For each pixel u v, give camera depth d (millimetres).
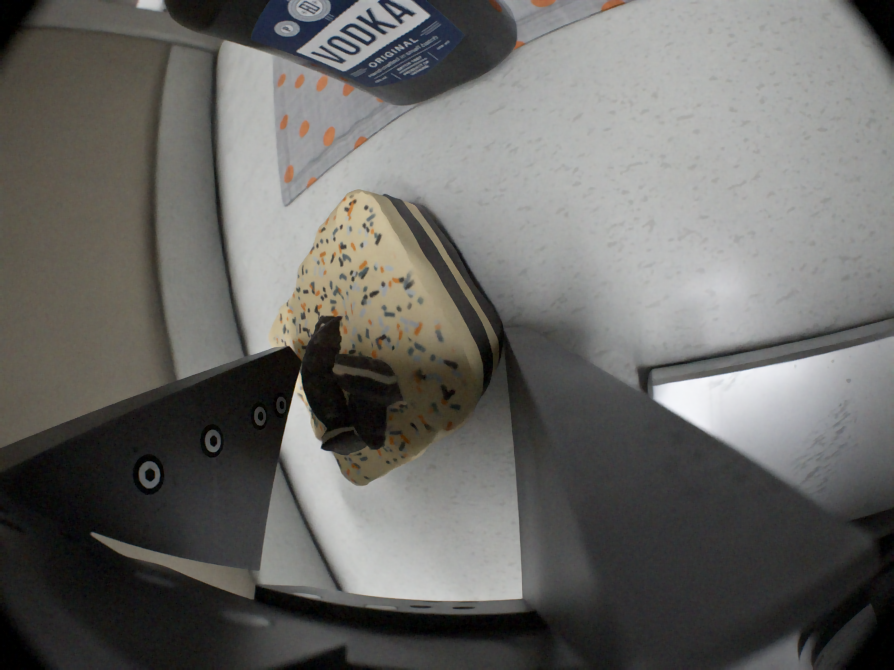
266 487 86
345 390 94
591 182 93
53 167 131
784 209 61
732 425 66
